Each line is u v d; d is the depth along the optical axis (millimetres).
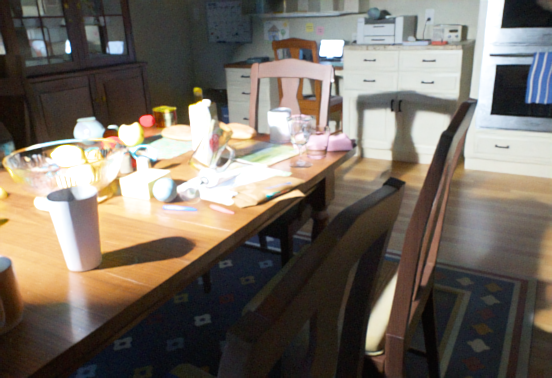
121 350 1875
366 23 3889
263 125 4471
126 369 1774
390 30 3805
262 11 4484
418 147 3833
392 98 3812
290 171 1425
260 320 390
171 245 998
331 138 1683
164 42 4944
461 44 3501
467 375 1683
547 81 3154
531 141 3403
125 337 1949
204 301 2166
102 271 908
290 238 1898
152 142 1803
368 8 4262
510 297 2112
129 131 1702
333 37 4512
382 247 707
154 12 4774
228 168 1469
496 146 3492
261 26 4835
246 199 1197
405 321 1081
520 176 3558
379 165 3933
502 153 3517
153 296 847
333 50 4349
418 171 3754
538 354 1780
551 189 3294
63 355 697
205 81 5375
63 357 697
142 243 1012
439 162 923
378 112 3903
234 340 375
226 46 5104
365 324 781
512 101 3626
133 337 1947
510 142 3469
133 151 1646
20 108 3186
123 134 1704
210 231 1055
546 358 1760
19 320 758
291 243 1913
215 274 2385
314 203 1663
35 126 2074
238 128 1794
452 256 2478
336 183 3570
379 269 740
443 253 2511
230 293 2219
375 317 1230
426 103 3707
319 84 3960
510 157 3505
